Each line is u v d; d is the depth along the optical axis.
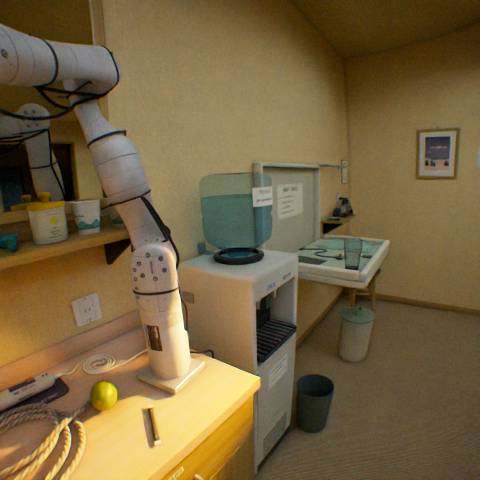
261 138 1.382
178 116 0.956
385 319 2.310
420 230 2.345
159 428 0.495
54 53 0.351
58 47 0.363
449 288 2.272
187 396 0.588
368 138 2.443
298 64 1.637
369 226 2.639
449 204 2.142
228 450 0.597
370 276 1.241
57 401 0.553
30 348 0.643
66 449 0.425
